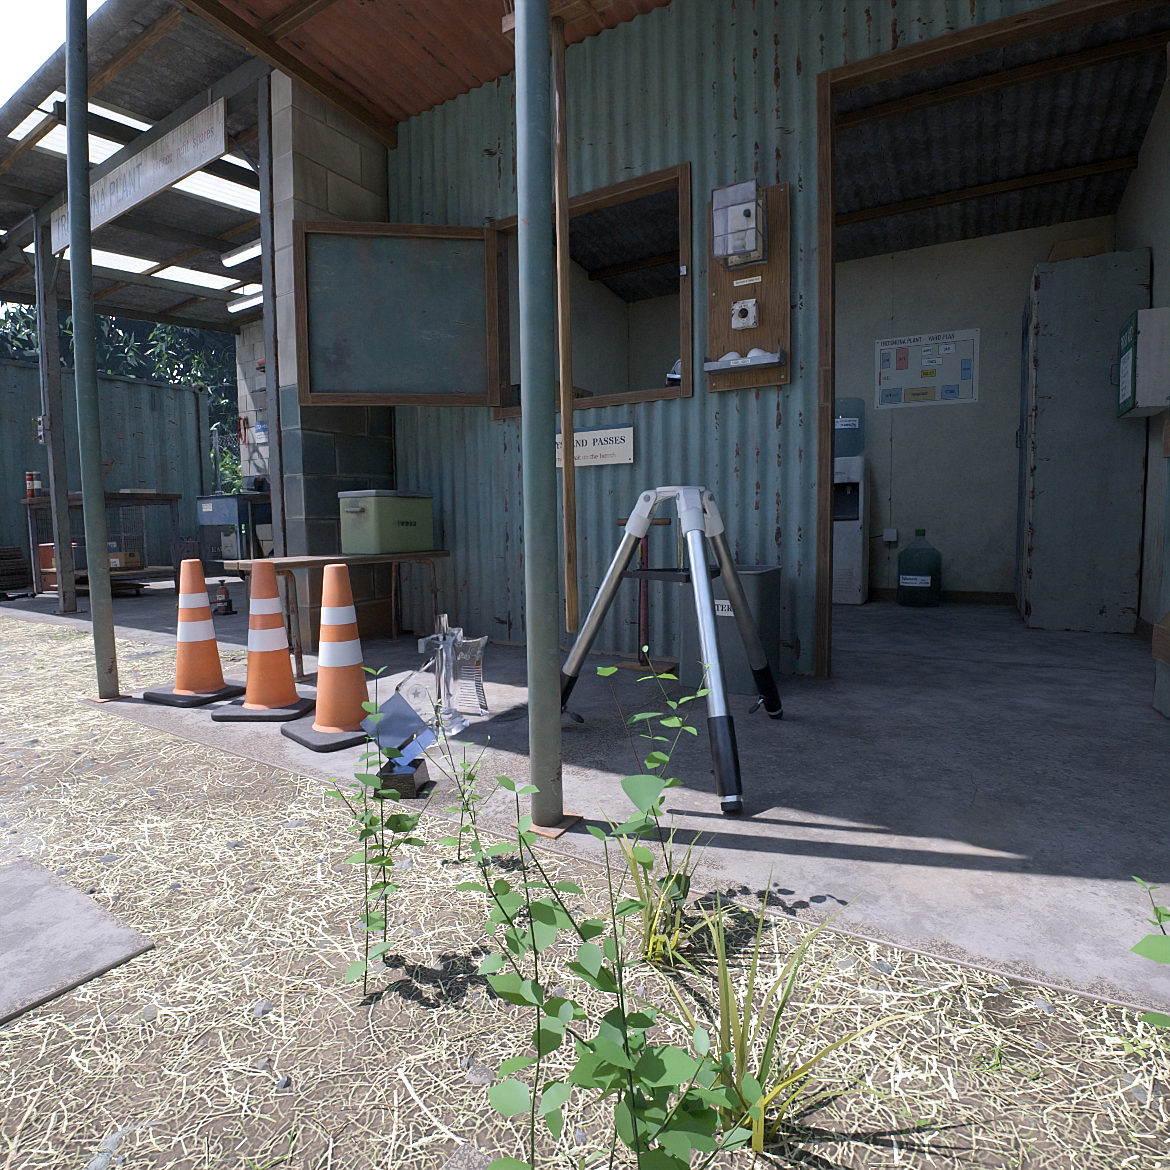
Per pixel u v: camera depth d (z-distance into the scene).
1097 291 2.938
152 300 6.737
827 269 2.161
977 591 4.131
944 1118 0.591
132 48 2.829
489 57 2.684
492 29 2.537
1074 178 3.222
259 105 2.830
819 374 2.205
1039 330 3.072
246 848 1.140
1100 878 0.977
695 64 2.328
